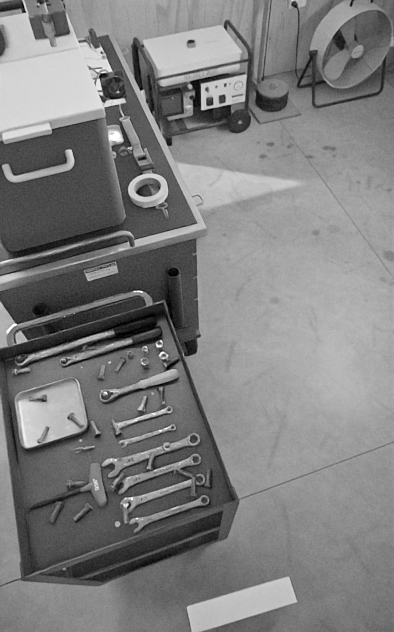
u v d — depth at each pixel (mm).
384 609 1565
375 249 2420
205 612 1325
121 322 1247
